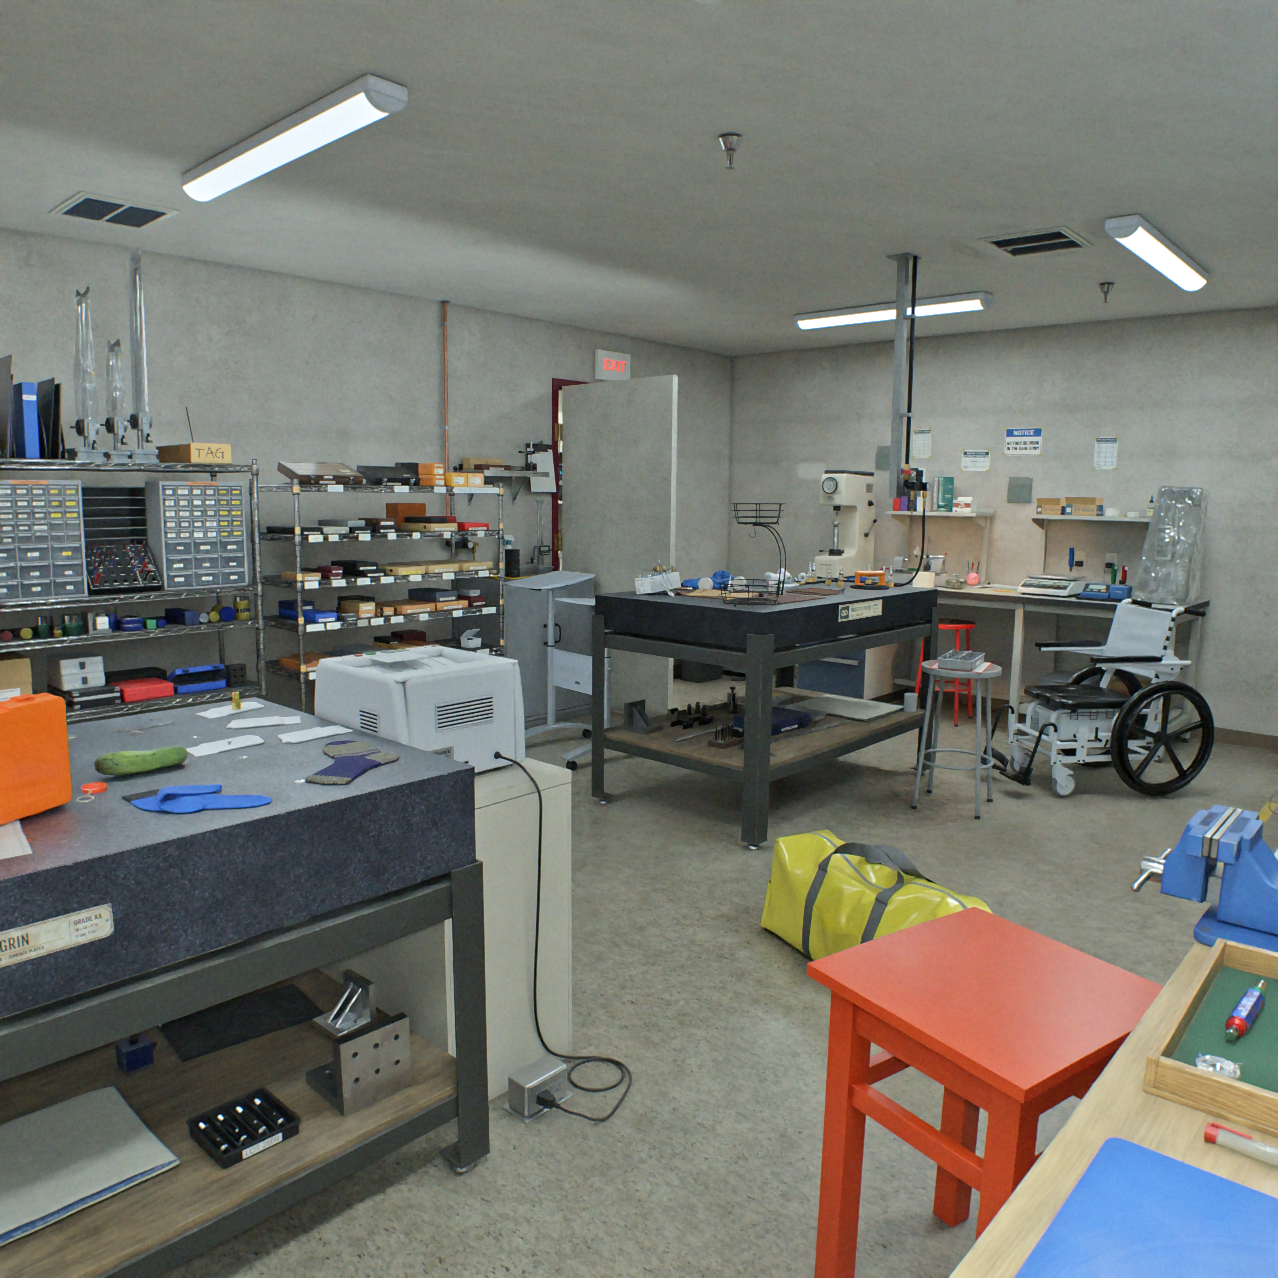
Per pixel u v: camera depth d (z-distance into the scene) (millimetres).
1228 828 1112
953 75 2502
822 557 6634
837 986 1557
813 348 7239
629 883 3543
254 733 2108
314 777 1764
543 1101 2169
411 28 2283
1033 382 6178
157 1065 1962
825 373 7193
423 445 5677
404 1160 2018
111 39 2297
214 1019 2142
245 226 4018
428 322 5606
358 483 4601
